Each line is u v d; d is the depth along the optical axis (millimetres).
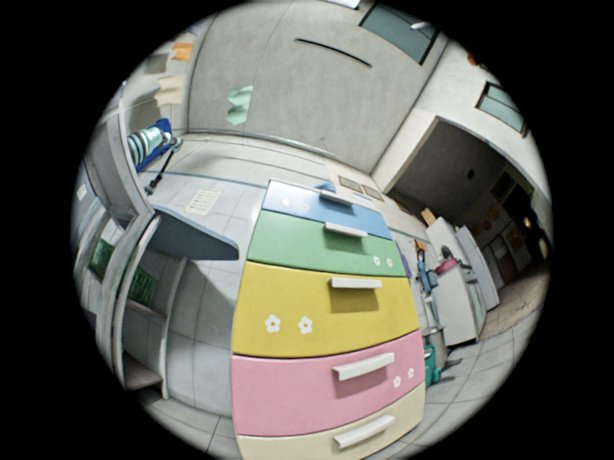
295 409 136
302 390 170
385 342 298
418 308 966
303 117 1765
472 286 773
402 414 121
